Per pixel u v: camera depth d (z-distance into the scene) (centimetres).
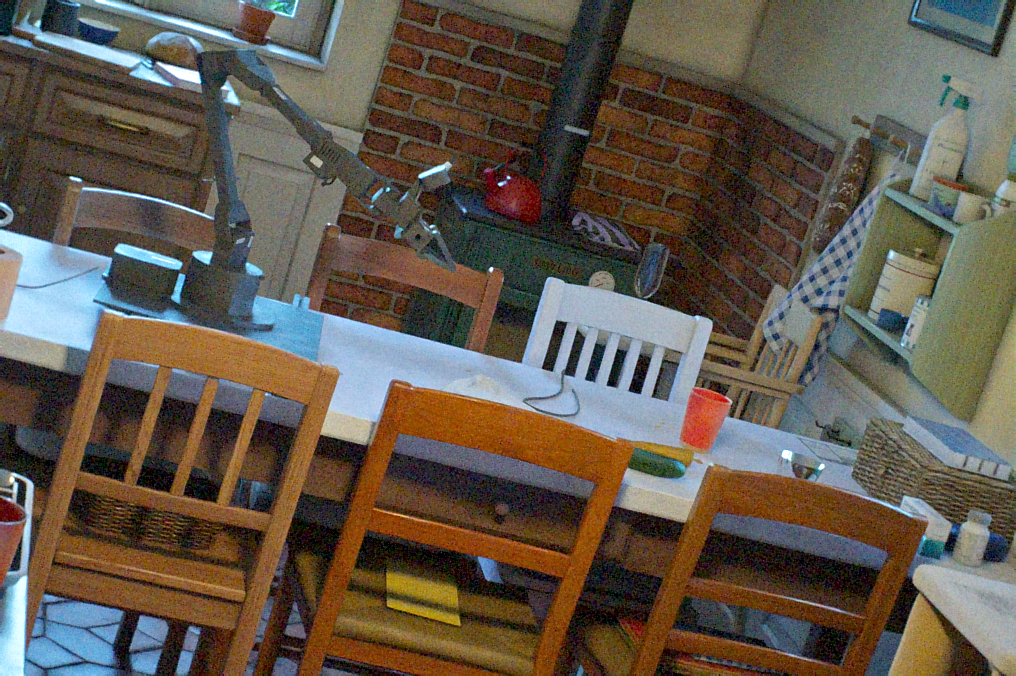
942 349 468.8
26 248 422.7
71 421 361.7
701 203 664.6
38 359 365.5
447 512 388.9
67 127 584.2
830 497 384.3
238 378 361.8
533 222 615.0
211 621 377.4
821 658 470.4
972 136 507.8
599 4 623.3
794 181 599.7
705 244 652.4
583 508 393.2
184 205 594.3
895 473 428.0
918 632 369.7
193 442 365.3
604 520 380.8
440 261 396.1
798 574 406.0
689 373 467.1
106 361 358.9
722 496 383.3
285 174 646.4
